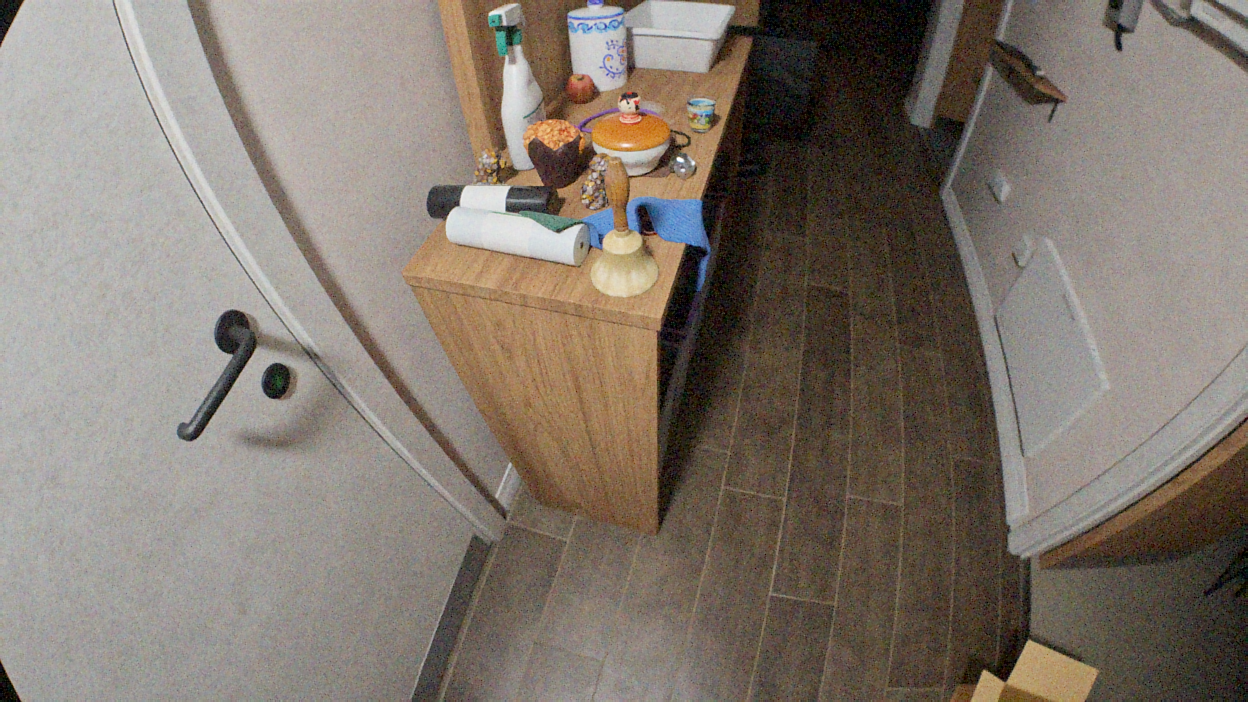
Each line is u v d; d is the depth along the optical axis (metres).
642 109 0.844
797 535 1.255
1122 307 0.835
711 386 1.565
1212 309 0.494
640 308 0.539
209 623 0.354
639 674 1.038
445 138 0.723
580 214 0.648
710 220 1.412
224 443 0.406
